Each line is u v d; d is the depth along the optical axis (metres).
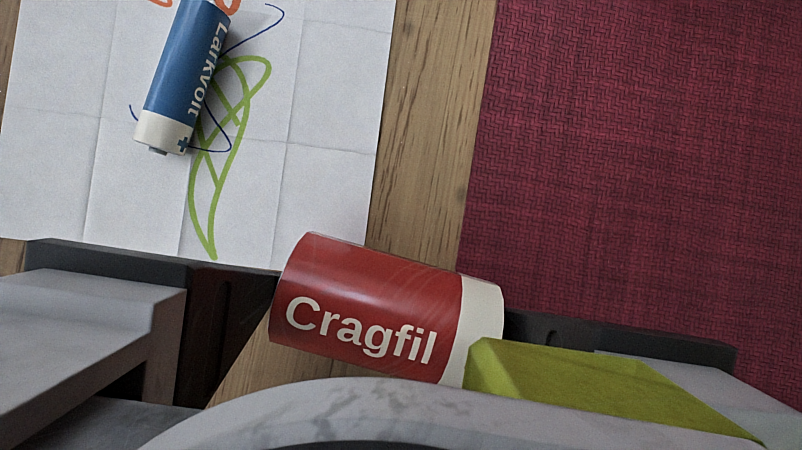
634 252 0.127
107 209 0.119
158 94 0.107
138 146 0.120
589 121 0.127
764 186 0.130
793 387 0.130
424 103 0.127
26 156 0.118
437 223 0.126
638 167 0.128
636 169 0.128
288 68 0.123
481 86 0.128
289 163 0.123
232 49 0.122
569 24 0.127
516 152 0.126
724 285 0.129
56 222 0.118
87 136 0.119
